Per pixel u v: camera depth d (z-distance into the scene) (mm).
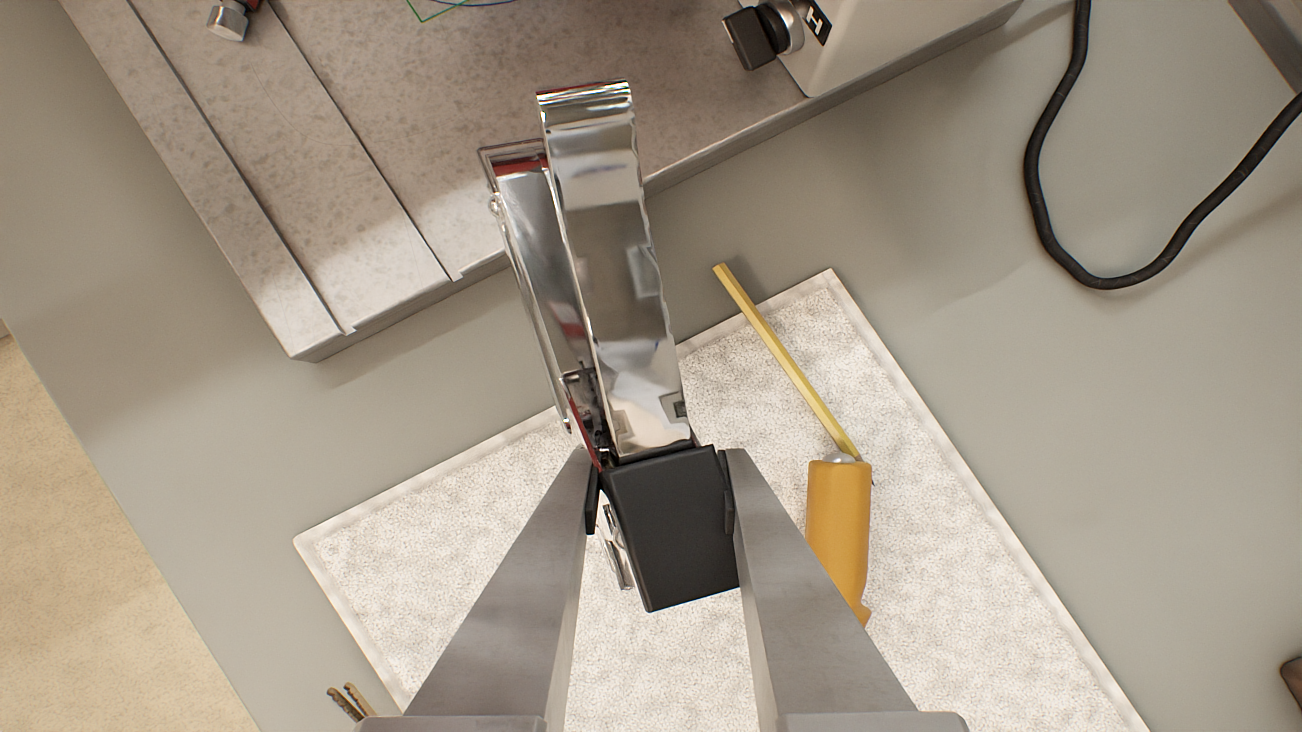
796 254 429
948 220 431
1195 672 416
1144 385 425
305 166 402
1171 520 421
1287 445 423
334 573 415
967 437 424
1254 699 416
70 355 426
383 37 406
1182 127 434
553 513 183
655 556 192
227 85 404
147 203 431
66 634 1203
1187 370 426
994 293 428
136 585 1208
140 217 430
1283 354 426
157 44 409
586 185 169
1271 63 436
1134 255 429
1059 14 437
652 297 182
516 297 428
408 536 416
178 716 1196
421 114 403
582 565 183
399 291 398
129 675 1200
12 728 1195
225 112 403
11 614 1205
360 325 399
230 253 399
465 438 423
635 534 192
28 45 436
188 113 403
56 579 1208
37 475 1217
